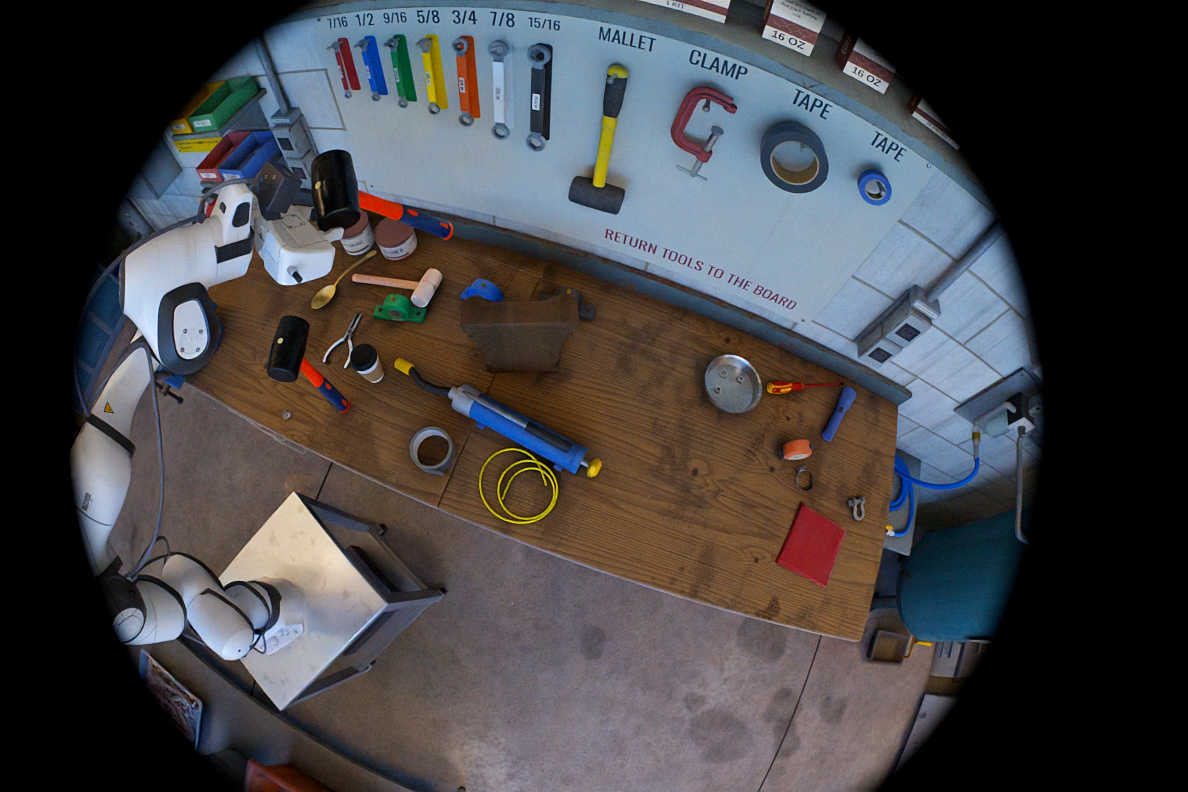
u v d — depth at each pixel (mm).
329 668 1619
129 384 431
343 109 855
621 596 1781
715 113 637
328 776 1263
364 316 1143
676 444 1065
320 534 1066
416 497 1005
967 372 876
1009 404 789
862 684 1637
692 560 982
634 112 699
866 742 1526
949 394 988
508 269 1200
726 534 1002
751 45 350
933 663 1628
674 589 961
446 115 827
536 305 908
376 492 1873
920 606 1353
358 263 1176
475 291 1091
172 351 398
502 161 921
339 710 1559
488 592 1768
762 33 360
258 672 930
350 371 1093
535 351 1009
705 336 1159
